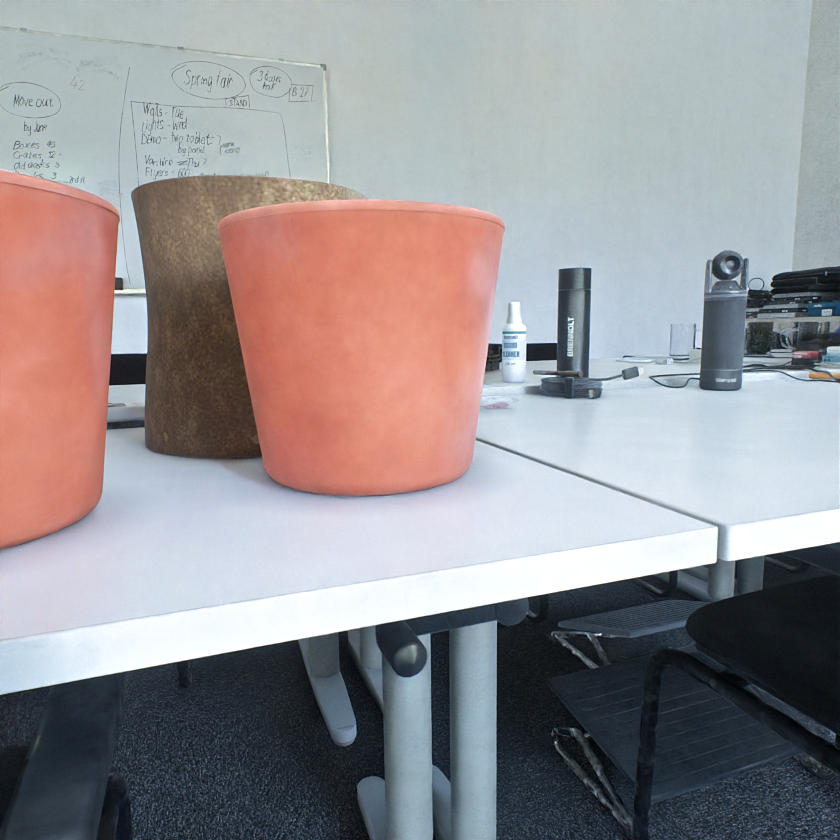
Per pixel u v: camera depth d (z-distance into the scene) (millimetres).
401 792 914
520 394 1256
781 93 3706
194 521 454
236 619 317
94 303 425
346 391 478
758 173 3732
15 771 589
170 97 2705
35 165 2587
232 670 1632
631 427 828
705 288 1275
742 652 808
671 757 1152
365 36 2939
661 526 426
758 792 1183
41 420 395
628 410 994
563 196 3361
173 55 2688
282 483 535
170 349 688
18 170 2571
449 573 355
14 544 401
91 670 296
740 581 1945
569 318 1304
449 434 518
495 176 3228
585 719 1236
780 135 3744
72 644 291
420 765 911
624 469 588
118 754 1317
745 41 3582
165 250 673
